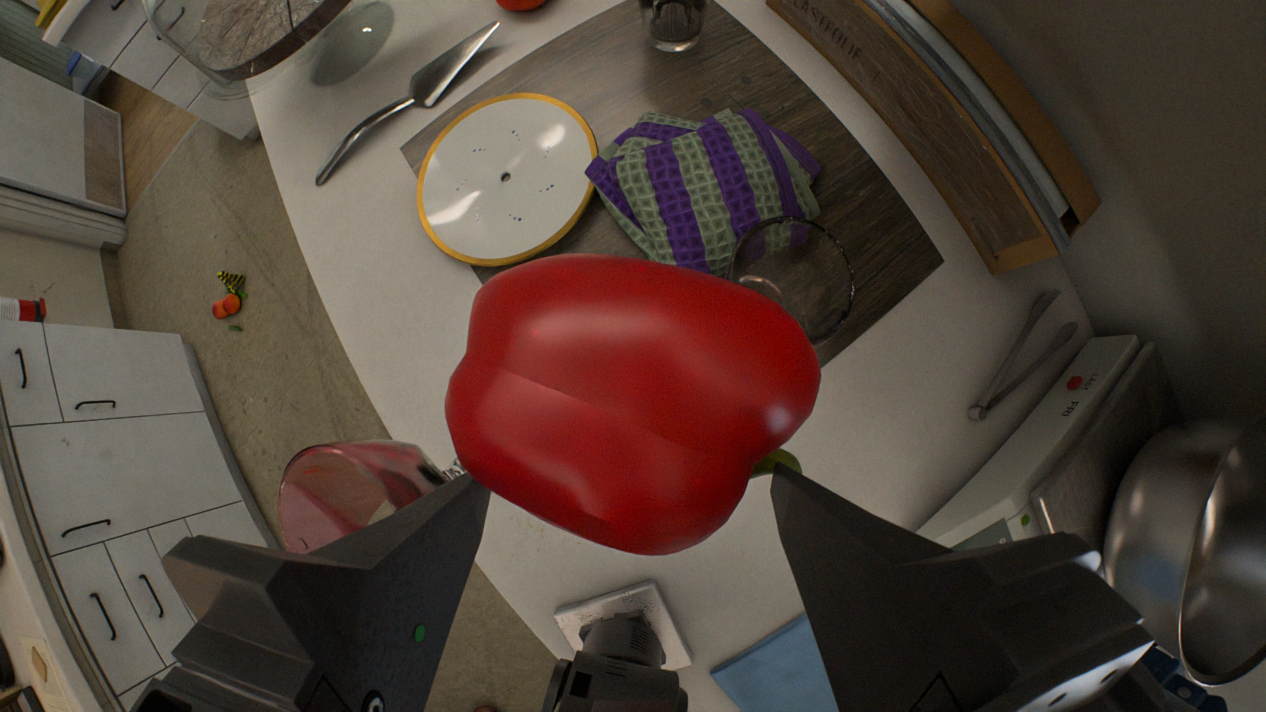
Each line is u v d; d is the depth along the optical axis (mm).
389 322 351
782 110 331
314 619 50
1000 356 312
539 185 338
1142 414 214
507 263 328
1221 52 104
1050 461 240
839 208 326
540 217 337
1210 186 143
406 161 355
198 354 1375
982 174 258
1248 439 152
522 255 327
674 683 210
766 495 326
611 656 260
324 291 358
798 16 313
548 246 326
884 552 71
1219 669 122
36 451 586
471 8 357
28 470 551
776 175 291
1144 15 128
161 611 697
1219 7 94
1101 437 218
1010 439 294
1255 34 86
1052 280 308
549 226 331
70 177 1146
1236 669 117
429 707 1262
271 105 375
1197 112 131
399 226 353
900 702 55
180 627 734
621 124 340
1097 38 161
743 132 292
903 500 317
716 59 336
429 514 89
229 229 1375
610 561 333
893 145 324
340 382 1305
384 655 65
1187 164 151
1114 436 216
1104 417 218
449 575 94
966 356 315
